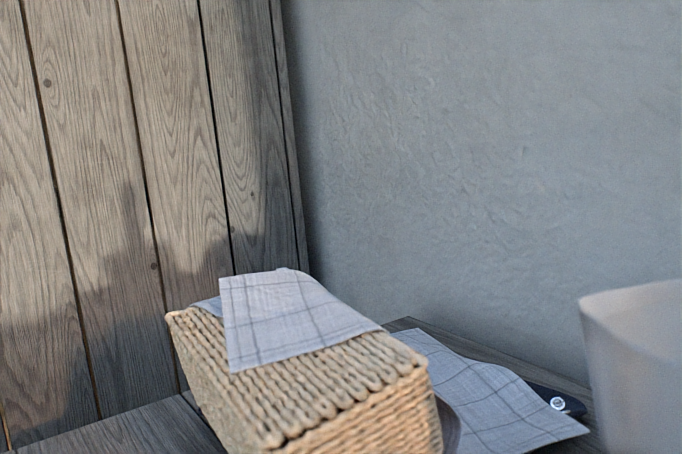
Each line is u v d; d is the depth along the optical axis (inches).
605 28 20.83
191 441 21.46
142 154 33.95
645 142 20.38
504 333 27.91
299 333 17.21
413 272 33.08
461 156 28.15
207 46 35.26
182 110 34.87
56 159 31.41
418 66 29.54
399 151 32.12
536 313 26.00
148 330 35.21
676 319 14.02
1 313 30.86
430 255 31.52
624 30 20.26
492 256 27.64
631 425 11.09
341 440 14.04
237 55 36.36
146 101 33.68
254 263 38.64
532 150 24.54
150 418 23.45
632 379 10.77
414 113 30.47
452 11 26.89
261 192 38.32
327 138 38.23
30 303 31.57
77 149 31.92
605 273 22.68
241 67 36.59
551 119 23.46
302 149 41.36
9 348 31.26
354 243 37.83
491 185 26.86
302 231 40.32
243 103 36.94
